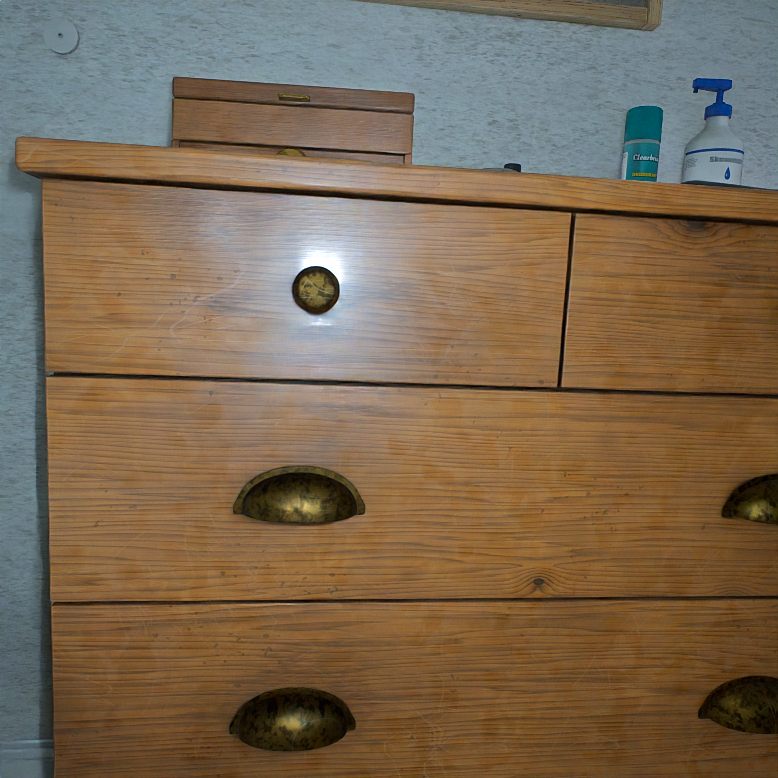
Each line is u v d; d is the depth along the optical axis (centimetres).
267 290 50.8
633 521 57.0
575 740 59.3
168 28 89.8
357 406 52.8
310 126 69.9
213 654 54.2
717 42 98.8
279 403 52.1
